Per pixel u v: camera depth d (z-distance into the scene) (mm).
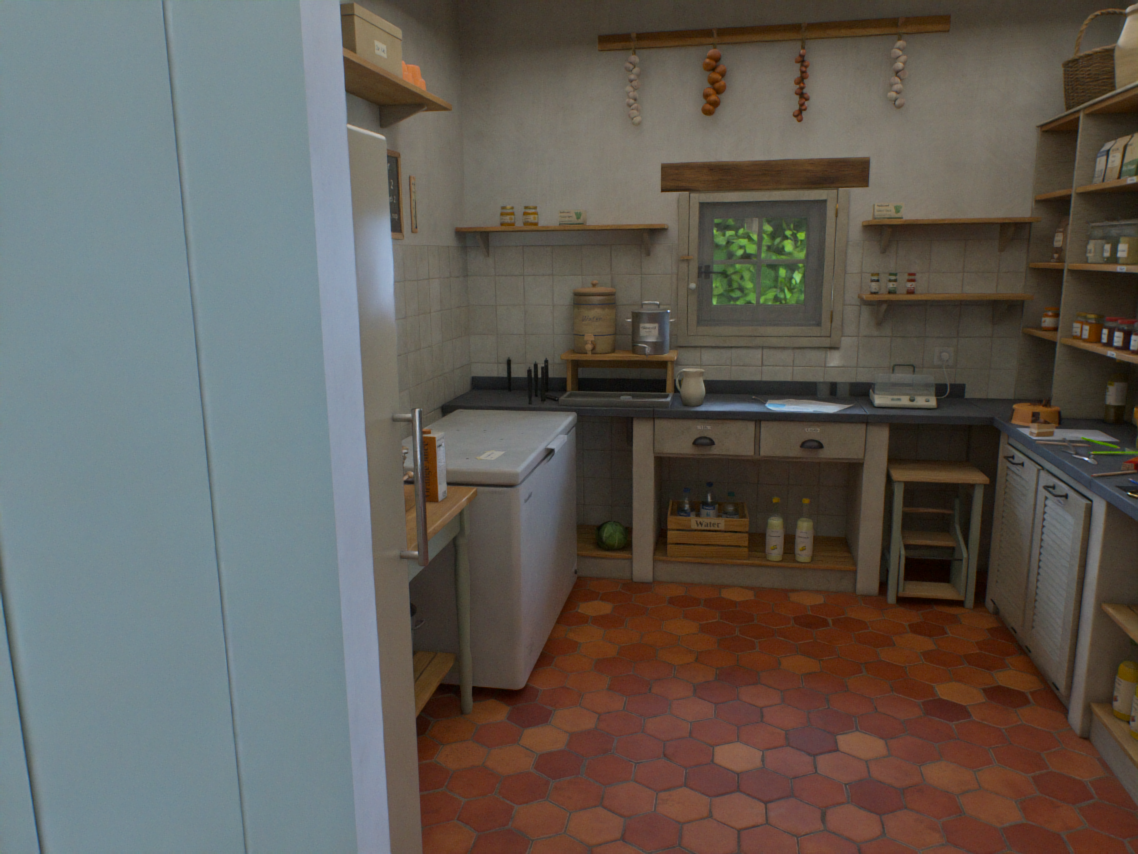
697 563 4137
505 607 3018
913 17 3887
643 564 4157
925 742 2792
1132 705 2572
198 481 512
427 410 3978
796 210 4303
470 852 2302
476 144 4384
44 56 394
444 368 4195
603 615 3803
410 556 1844
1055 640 2993
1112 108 3262
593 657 3410
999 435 4125
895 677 3221
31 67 387
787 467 4411
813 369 4290
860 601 3928
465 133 4383
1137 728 2545
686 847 2312
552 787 2580
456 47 4258
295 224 607
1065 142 3859
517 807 2489
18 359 385
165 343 480
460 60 4316
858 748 2763
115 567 448
